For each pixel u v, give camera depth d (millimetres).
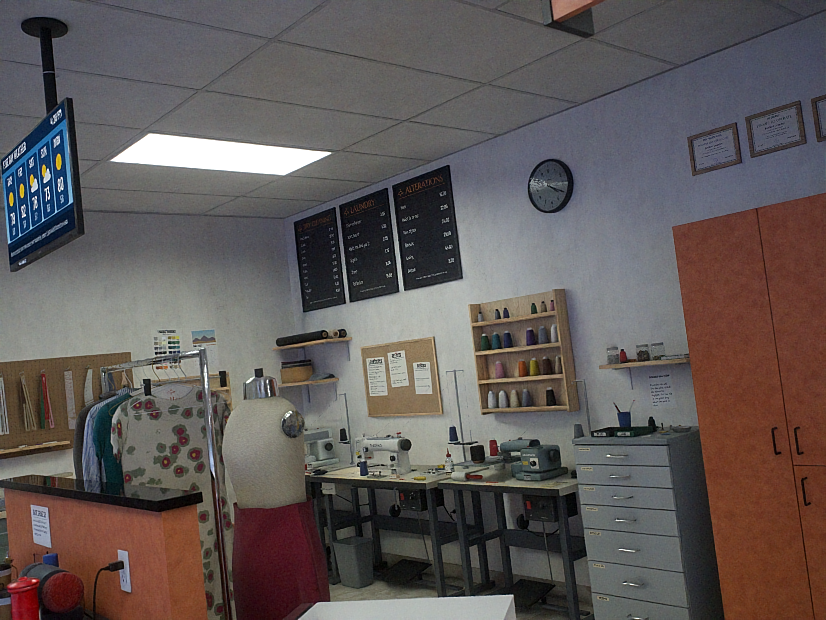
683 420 4103
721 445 3442
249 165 4957
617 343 4377
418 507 4867
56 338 5464
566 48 3598
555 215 4652
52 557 2630
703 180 3963
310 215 6494
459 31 3281
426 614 1996
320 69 3521
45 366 5373
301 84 3678
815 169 3566
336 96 3894
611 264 4383
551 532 4782
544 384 4755
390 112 4238
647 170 4192
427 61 3572
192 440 3048
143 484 2918
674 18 3402
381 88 3853
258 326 6507
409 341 5629
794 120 3618
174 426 3012
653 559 3753
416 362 5590
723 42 3759
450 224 5291
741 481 3383
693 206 4009
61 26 2806
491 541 5153
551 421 4743
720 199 3902
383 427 5920
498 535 4901
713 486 3478
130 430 2900
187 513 2165
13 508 3151
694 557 3710
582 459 4031
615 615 3926
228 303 6353
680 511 3679
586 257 4504
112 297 5750
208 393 2806
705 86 3933
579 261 4541
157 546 2148
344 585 5521
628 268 4304
